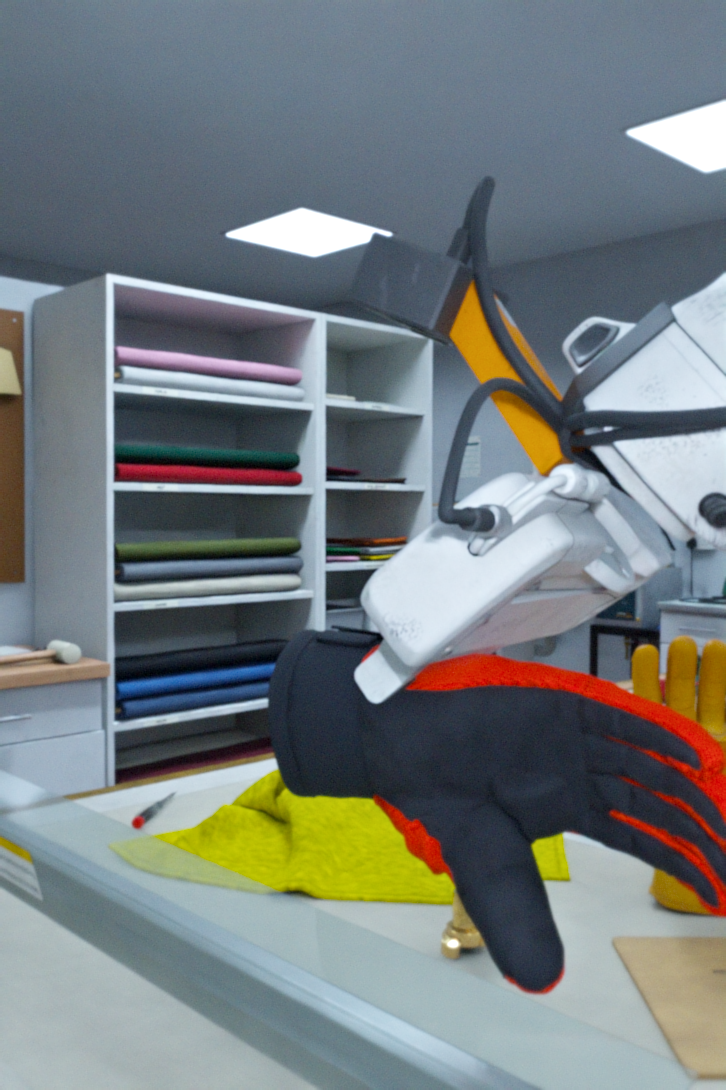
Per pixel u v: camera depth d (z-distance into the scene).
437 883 0.964
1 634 2.875
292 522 3.201
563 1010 0.724
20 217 4.817
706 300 0.380
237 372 2.936
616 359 0.396
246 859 1.030
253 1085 0.627
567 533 0.352
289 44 3.032
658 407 0.372
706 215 4.747
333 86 3.332
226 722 3.408
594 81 3.282
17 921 0.879
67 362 2.766
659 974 0.772
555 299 5.491
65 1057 0.658
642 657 0.900
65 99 3.437
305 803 1.093
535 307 5.589
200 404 2.971
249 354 3.350
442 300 0.426
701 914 0.900
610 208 4.650
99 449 2.645
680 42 3.003
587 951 0.823
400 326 6.346
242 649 2.981
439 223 4.907
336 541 3.500
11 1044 0.674
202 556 2.882
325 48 3.057
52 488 2.840
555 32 2.947
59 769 2.499
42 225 4.952
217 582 2.899
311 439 3.128
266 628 3.306
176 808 1.222
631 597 4.724
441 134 3.752
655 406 0.373
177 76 3.256
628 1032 0.693
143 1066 0.648
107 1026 0.699
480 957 0.812
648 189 4.374
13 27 2.922
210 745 3.149
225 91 3.373
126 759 2.964
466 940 0.811
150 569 2.738
